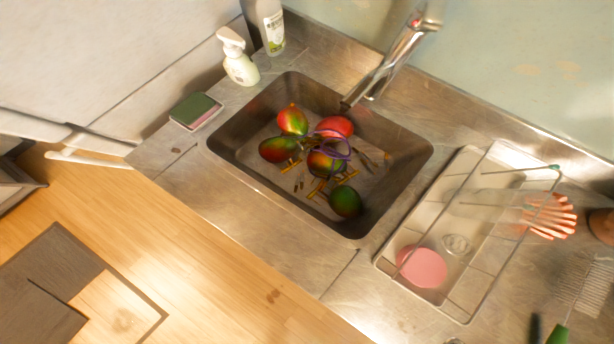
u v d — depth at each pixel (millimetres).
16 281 1104
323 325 1050
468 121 430
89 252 1144
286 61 495
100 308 1073
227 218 394
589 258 373
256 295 1088
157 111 479
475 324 345
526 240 382
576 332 341
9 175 1202
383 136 528
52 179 1265
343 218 548
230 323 1053
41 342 1023
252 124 556
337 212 487
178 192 408
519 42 272
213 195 406
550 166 296
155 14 334
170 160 426
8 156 1271
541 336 340
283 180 577
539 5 232
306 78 492
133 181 1260
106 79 349
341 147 605
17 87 275
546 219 373
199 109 419
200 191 408
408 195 403
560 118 329
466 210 393
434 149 430
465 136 440
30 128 319
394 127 465
